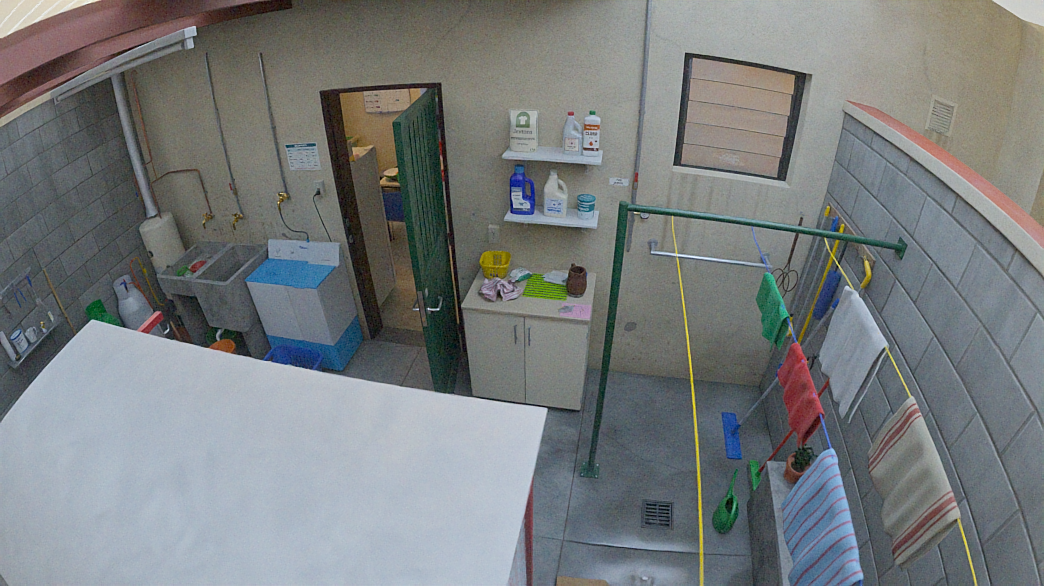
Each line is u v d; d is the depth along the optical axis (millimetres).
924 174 1497
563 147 2619
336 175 3128
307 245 3468
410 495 763
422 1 2336
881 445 1151
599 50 2368
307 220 3409
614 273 2070
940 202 1393
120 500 675
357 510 733
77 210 2658
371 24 2453
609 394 3526
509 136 2650
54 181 2355
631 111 2544
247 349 3903
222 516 693
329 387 965
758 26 2090
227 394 934
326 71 2673
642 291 3254
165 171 3353
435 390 3012
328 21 2463
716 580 2314
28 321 2257
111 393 905
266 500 732
